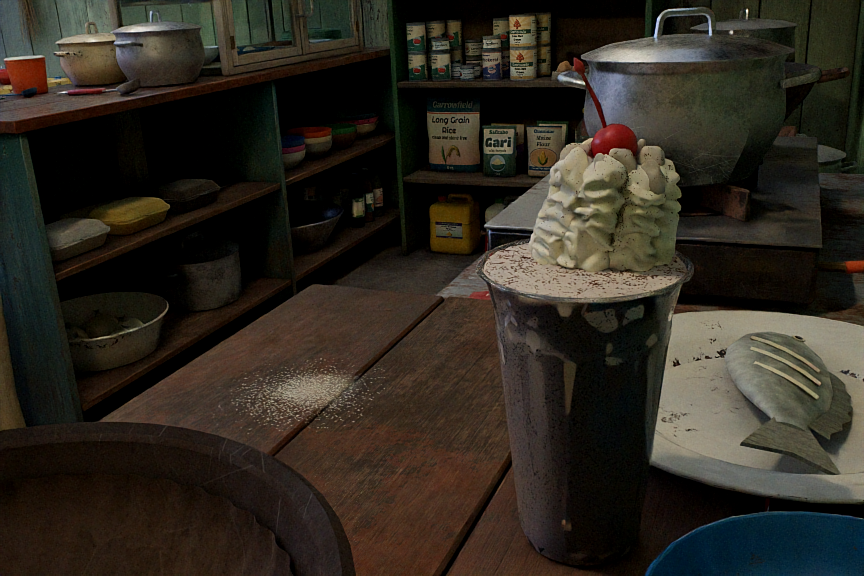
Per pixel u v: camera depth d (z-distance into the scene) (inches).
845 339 24.23
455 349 26.50
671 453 18.89
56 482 14.32
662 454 18.79
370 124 141.26
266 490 12.90
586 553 16.13
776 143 58.31
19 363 83.46
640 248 14.71
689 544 14.22
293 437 22.04
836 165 89.40
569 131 137.85
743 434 20.55
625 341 14.35
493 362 25.45
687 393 22.70
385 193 153.06
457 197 142.08
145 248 118.66
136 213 91.20
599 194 14.39
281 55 114.67
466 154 138.34
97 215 90.91
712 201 42.22
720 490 18.57
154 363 92.77
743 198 40.19
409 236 143.60
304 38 119.64
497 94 140.46
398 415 22.58
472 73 130.60
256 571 12.61
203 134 115.27
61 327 80.13
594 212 14.52
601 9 130.04
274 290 113.59
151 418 23.13
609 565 16.38
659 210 14.59
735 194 40.64
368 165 152.57
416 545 17.28
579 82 43.27
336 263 141.83
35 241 77.32
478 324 28.36
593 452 15.17
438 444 21.05
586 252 14.93
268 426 22.37
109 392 86.83
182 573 13.38
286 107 148.51
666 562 13.81
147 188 110.66
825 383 21.46
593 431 14.99
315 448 21.16
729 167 40.33
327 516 11.61
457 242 141.79
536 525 16.41
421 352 26.41
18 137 74.09
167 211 99.49
